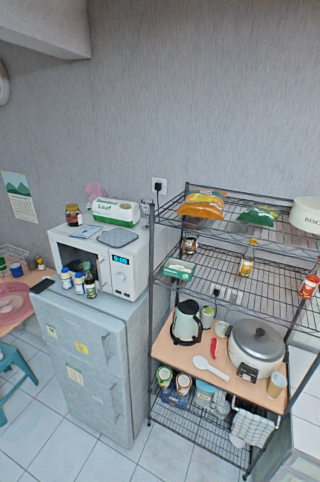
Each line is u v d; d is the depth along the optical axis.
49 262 1.903
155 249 1.057
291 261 1.065
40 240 1.815
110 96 1.068
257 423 0.980
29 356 1.961
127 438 1.322
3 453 1.398
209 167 1.028
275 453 1.060
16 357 1.540
